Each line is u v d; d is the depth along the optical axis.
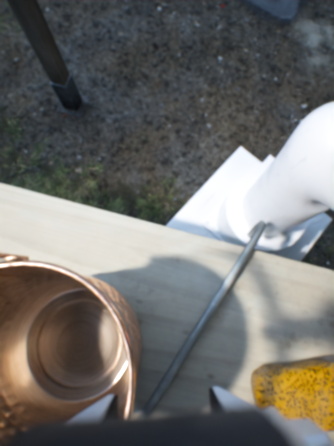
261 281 0.282
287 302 0.278
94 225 0.289
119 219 0.292
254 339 0.268
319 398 0.228
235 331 0.269
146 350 0.262
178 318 0.270
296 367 0.242
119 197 1.096
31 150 1.129
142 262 0.282
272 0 1.388
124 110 1.195
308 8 1.385
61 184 1.099
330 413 0.226
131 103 1.205
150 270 0.280
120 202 1.091
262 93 1.247
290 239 0.379
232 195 0.392
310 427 0.074
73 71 1.233
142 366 0.258
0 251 0.279
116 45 1.278
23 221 0.287
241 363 0.262
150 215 1.083
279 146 1.184
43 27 0.838
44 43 0.862
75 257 0.280
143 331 0.266
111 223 0.291
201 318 0.264
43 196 0.295
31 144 1.136
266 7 1.375
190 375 0.258
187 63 1.270
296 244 0.455
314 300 0.280
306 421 0.078
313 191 0.225
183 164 1.143
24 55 1.243
